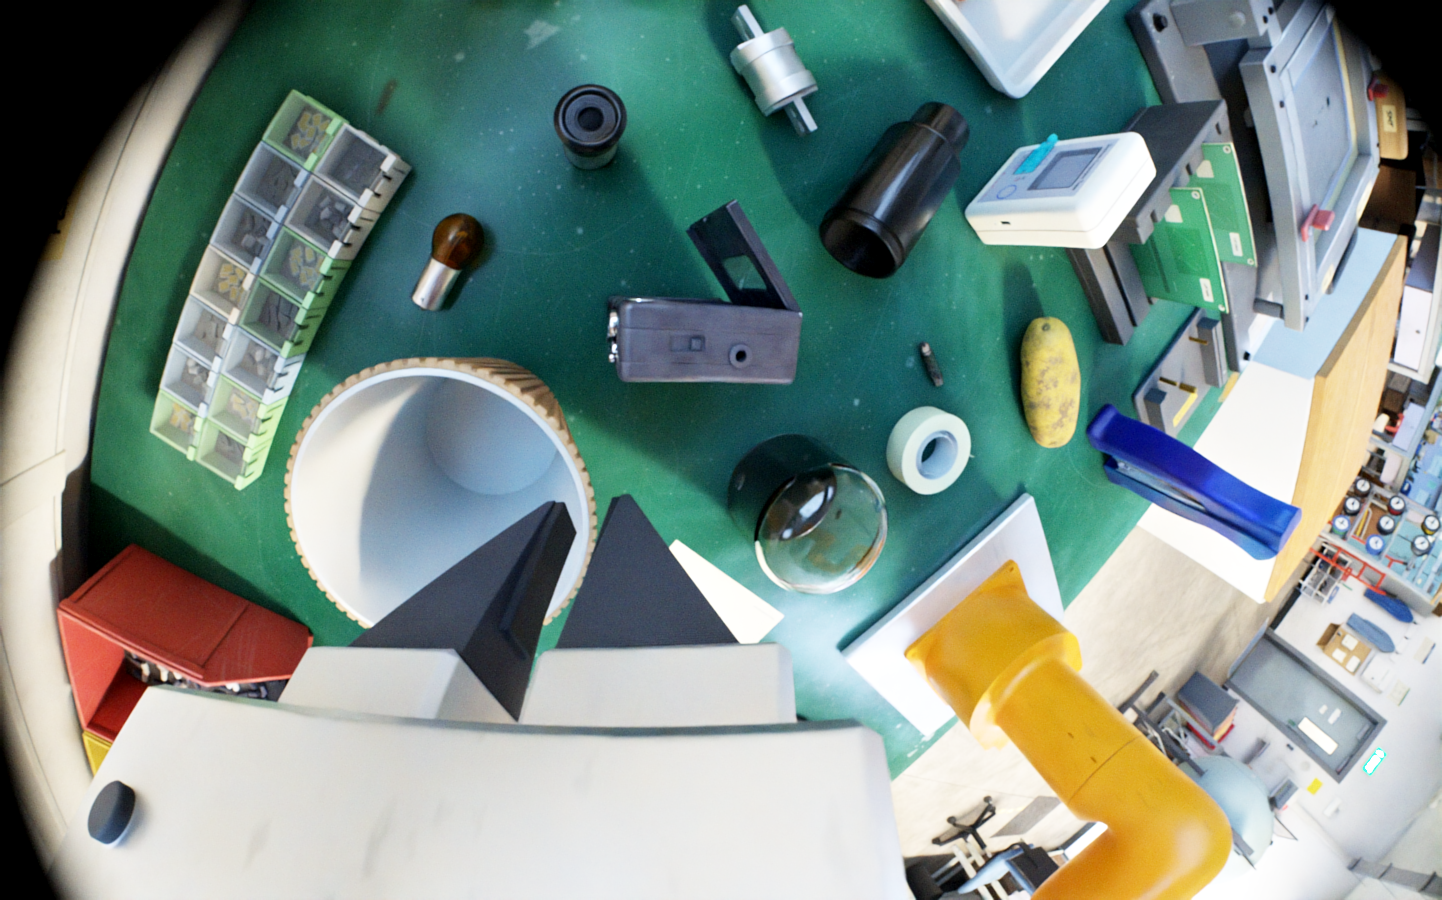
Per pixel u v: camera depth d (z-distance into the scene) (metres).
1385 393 2.207
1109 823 0.258
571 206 0.178
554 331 0.205
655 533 0.073
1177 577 2.383
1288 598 4.689
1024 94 0.186
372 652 0.050
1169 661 3.173
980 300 0.269
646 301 0.120
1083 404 0.345
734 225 0.122
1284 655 4.659
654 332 0.124
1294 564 0.895
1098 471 0.395
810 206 0.211
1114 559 1.944
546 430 0.129
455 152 0.147
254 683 0.207
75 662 0.112
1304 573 4.564
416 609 0.060
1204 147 0.179
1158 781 0.244
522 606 0.067
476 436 0.214
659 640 0.054
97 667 0.132
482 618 0.059
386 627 0.057
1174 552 2.194
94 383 0.114
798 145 0.192
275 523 0.192
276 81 0.094
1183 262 0.230
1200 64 0.189
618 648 0.051
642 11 0.137
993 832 3.633
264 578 0.201
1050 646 0.349
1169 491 0.329
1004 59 0.183
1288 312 0.304
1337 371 0.493
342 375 0.175
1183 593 2.561
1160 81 0.201
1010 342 0.292
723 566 0.309
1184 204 0.192
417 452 0.195
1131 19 0.172
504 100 0.142
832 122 0.190
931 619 0.394
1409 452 1.803
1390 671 3.272
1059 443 0.316
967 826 2.914
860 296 0.246
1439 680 2.759
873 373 0.273
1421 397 2.076
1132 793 0.249
